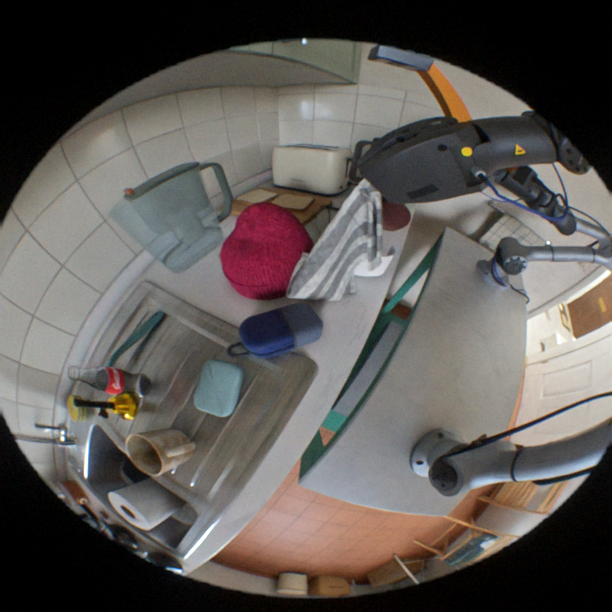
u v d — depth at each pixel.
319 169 0.446
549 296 0.534
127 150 0.136
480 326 0.327
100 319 0.317
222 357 0.314
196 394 0.254
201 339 0.327
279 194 0.525
